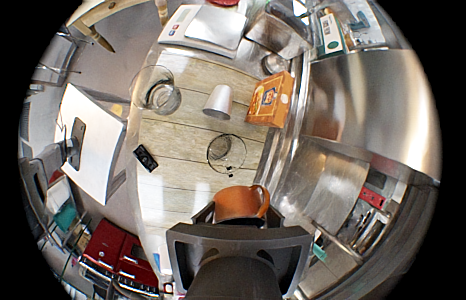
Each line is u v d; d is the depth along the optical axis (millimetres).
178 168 320
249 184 411
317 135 292
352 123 186
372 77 104
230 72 290
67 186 479
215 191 376
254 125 356
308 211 507
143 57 729
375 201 757
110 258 542
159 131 278
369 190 904
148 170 283
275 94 224
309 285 1531
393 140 82
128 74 732
